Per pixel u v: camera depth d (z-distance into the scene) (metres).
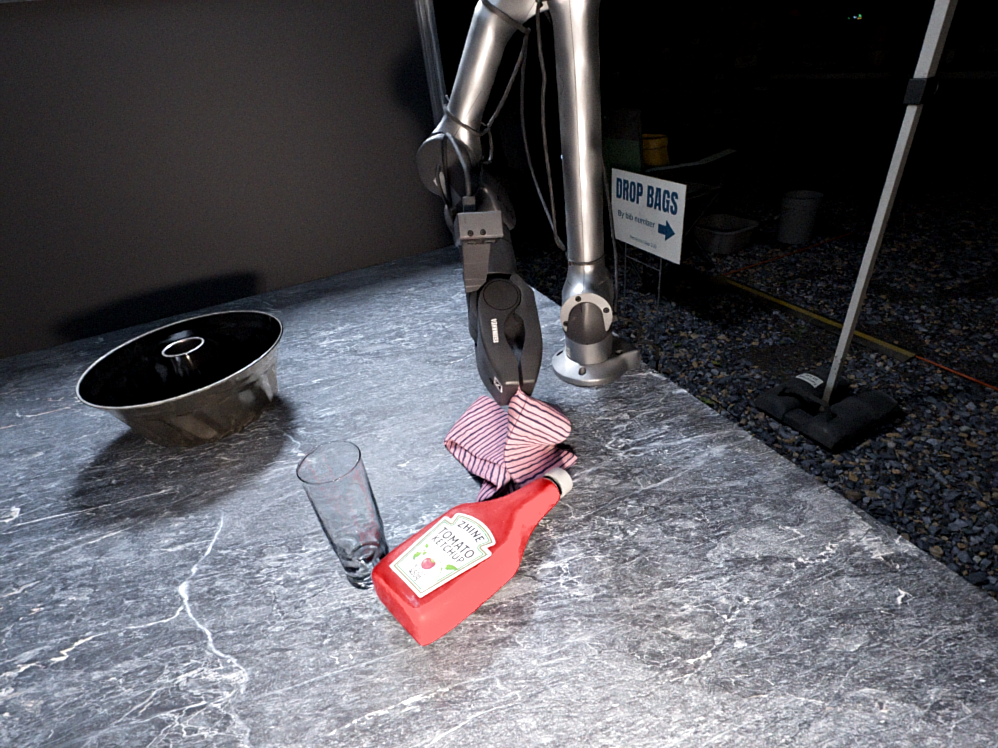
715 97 5.812
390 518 0.530
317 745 0.359
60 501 0.610
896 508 1.450
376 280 1.113
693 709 0.352
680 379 2.079
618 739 0.342
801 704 0.347
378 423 0.671
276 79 0.958
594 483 0.539
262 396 0.683
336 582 0.471
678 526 0.481
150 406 0.576
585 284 0.627
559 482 0.510
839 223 3.351
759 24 5.141
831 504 0.483
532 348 0.523
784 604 0.407
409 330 0.891
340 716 0.373
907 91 1.268
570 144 0.556
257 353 0.772
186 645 0.434
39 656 0.441
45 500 0.615
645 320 2.545
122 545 0.539
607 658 0.387
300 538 0.520
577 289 0.629
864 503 1.479
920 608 0.393
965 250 2.812
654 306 2.658
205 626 0.448
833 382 1.726
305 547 0.510
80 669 0.427
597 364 0.692
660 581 0.436
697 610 0.411
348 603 0.451
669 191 1.918
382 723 0.366
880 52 3.978
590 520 0.499
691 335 2.363
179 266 1.032
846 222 3.359
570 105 0.534
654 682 0.369
